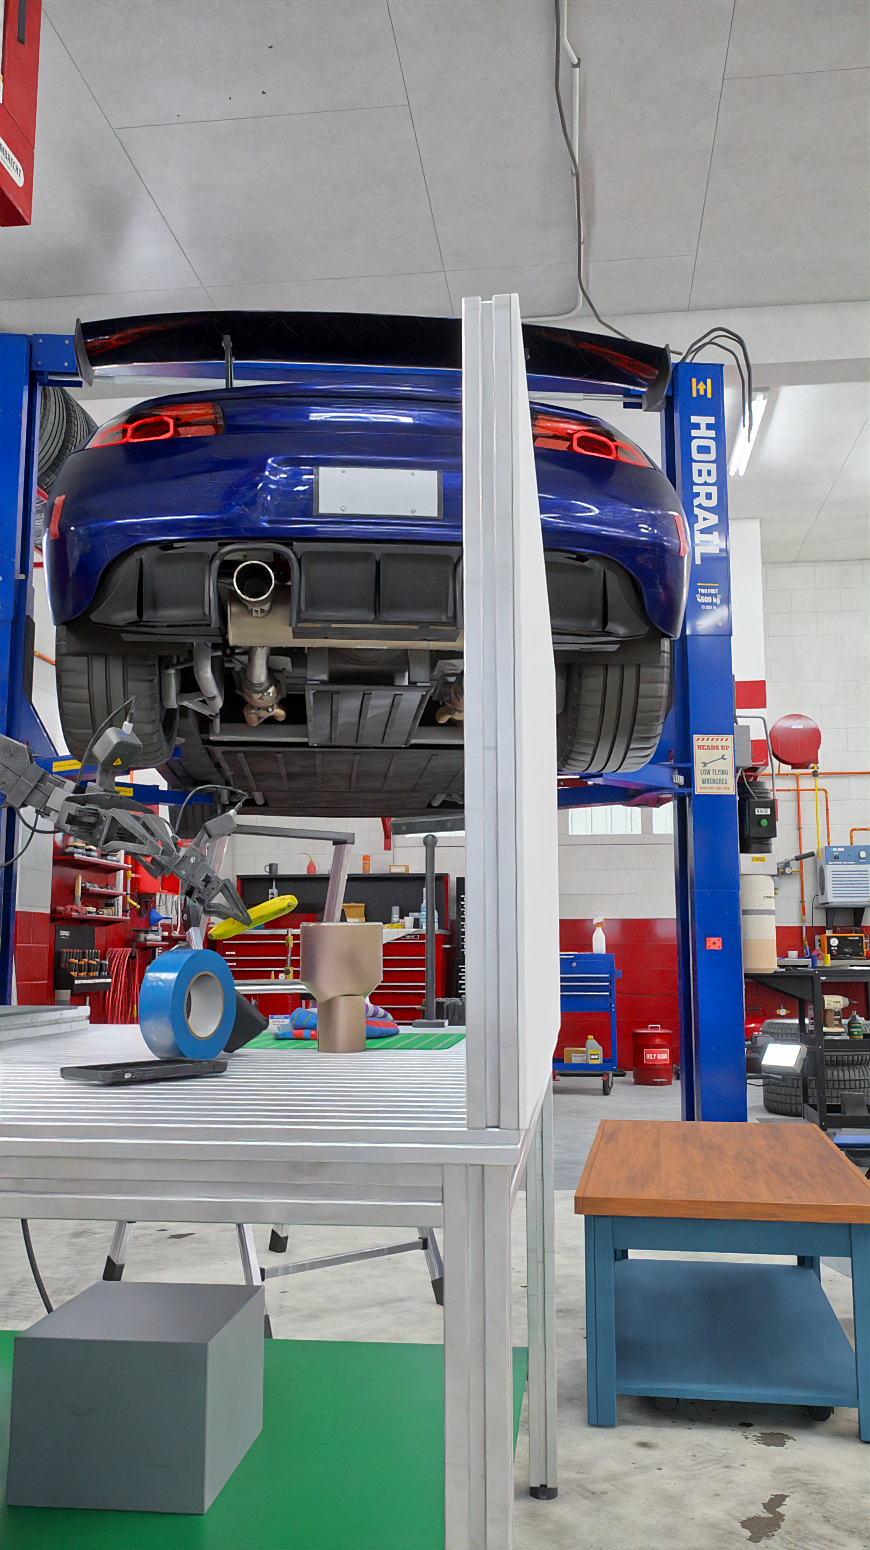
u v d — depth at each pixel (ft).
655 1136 10.997
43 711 22.986
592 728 12.683
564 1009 28.167
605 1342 8.269
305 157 17.281
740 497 30.106
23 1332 5.423
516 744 3.222
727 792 17.281
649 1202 8.172
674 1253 13.046
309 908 27.646
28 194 7.559
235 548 10.349
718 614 17.619
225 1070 4.480
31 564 17.750
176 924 30.777
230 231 19.040
